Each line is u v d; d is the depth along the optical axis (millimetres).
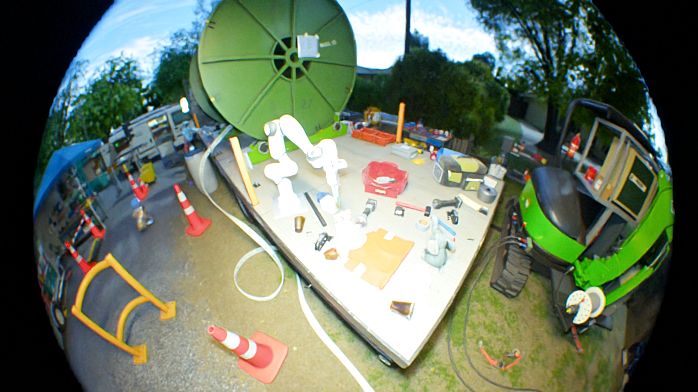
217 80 1511
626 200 745
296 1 1456
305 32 1838
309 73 2231
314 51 2031
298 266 1189
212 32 1161
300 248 1229
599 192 961
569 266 1373
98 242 2114
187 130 3963
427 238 1295
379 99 9356
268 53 1720
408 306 841
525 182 3557
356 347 1548
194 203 3314
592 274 1016
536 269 1799
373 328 838
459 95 4954
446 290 979
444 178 1778
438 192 1758
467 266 1097
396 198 1671
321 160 1052
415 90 5396
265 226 1418
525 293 1812
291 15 1581
